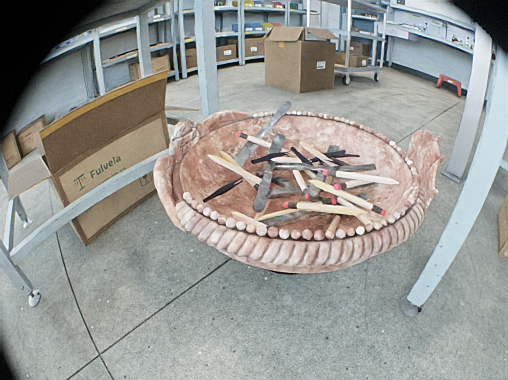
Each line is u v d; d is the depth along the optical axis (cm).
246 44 257.4
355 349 48.5
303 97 159.3
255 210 48.8
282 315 54.2
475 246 67.5
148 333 50.0
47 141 40.6
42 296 53.0
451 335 48.5
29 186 43.8
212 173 56.3
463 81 272.7
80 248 66.3
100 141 57.1
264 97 158.3
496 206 83.3
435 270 43.2
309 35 141.7
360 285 59.2
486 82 60.9
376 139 57.5
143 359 45.7
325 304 56.0
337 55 201.0
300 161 59.4
